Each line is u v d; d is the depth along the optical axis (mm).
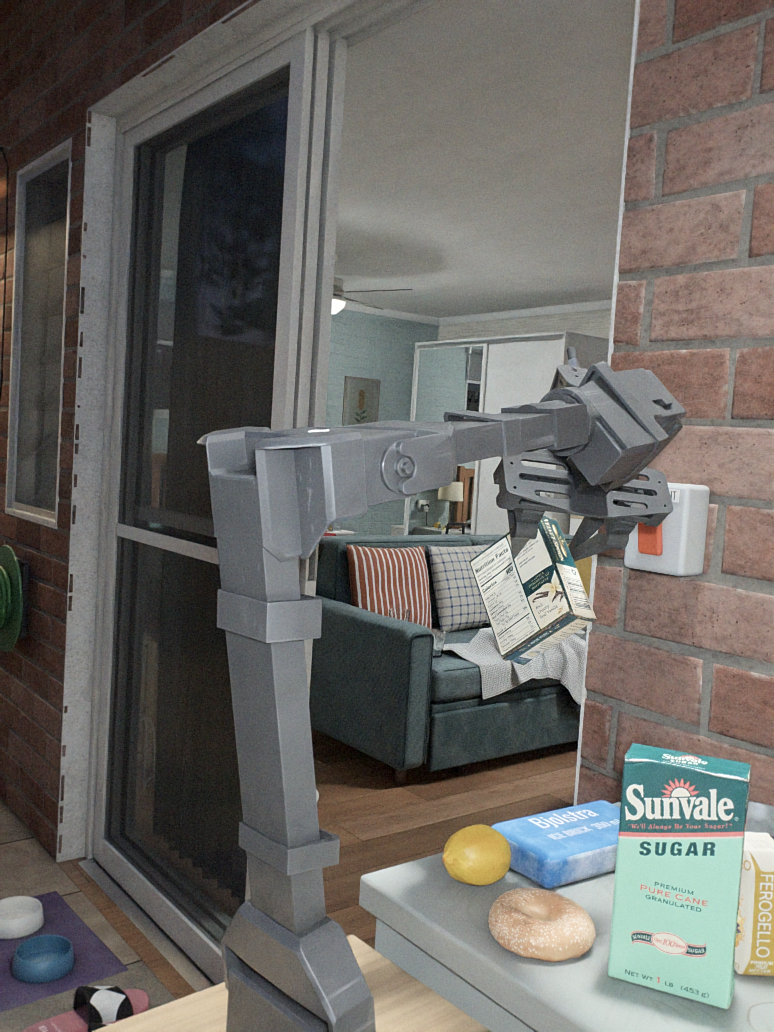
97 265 2612
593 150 3538
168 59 2173
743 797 689
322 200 1944
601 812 984
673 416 686
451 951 779
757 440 1000
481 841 858
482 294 6877
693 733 1060
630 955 723
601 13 2456
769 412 988
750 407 1005
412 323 8139
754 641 1001
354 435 448
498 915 776
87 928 2345
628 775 721
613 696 1144
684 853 704
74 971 2156
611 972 731
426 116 3288
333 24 1835
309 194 1914
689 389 1064
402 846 2948
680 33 1081
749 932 742
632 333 1128
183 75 2265
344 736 3671
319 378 1958
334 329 7648
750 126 1011
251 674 477
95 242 2603
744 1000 714
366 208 4607
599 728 1160
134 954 2244
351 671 3638
